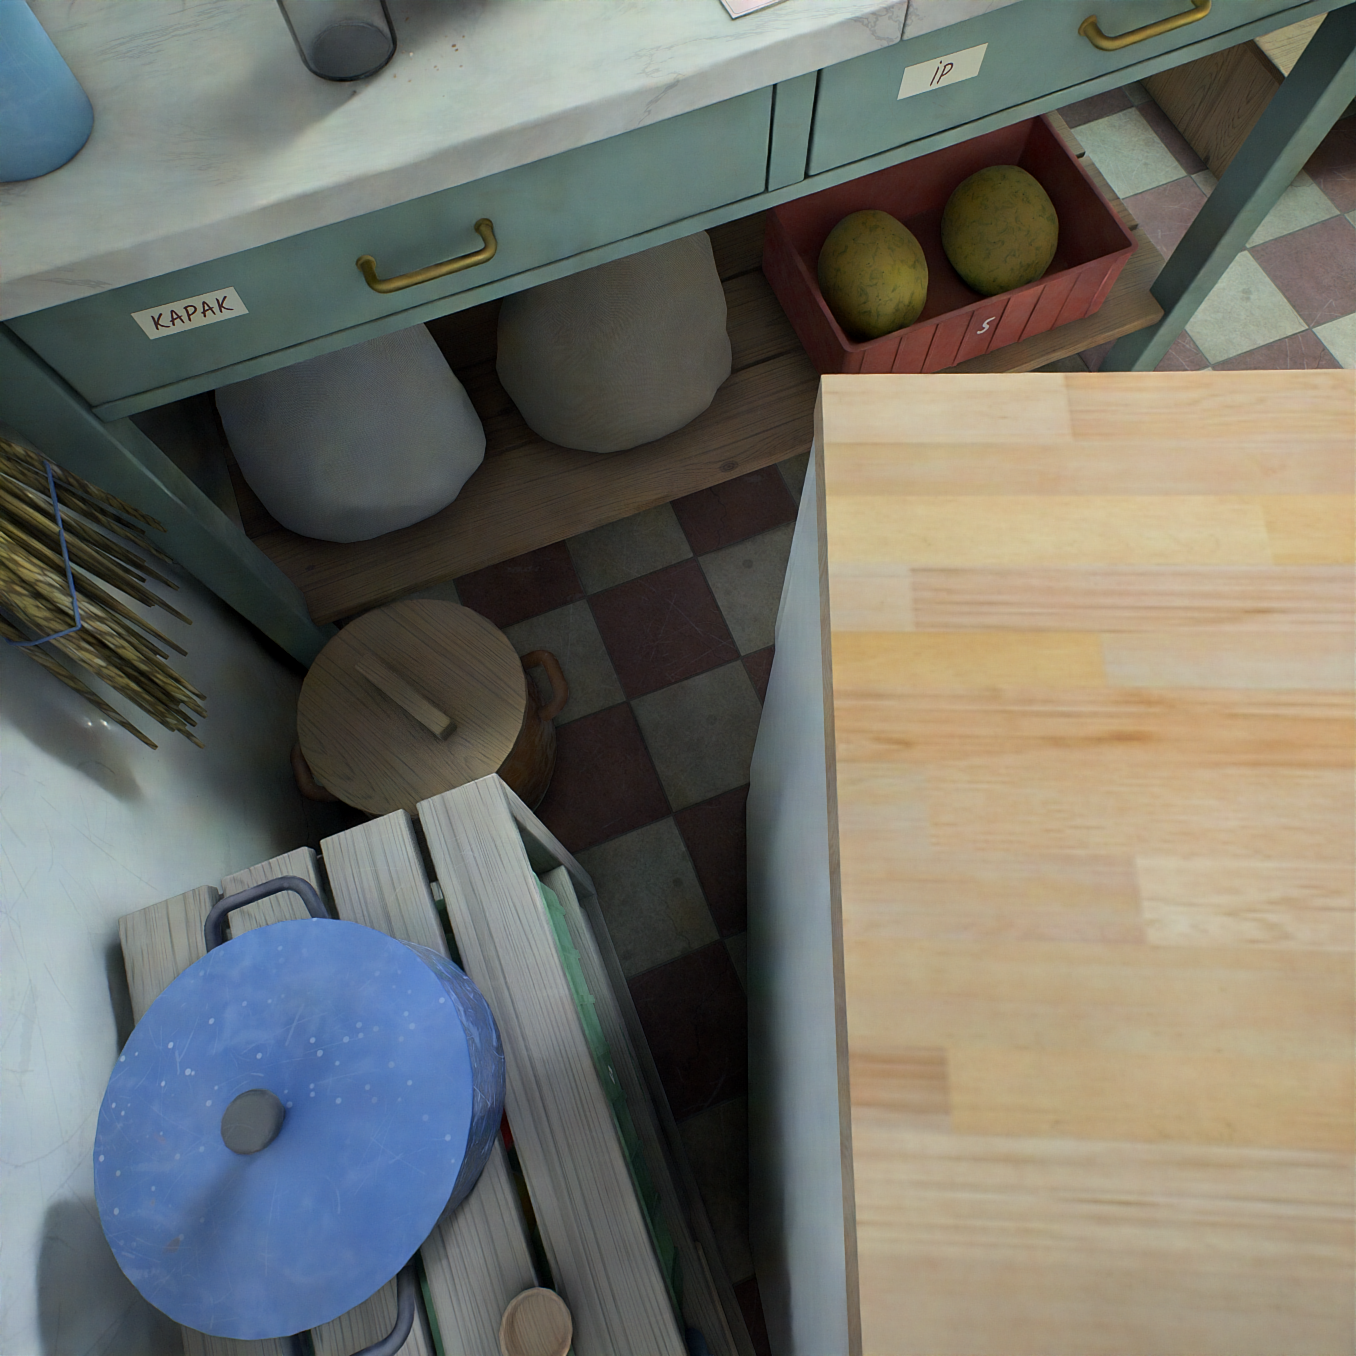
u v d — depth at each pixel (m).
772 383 1.407
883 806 0.441
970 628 0.472
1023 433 0.511
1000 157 1.465
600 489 1.352
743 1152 1.221
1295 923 0.418
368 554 1.325
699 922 1.323
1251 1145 0.389
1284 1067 0.398
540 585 1.517
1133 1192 0.384
